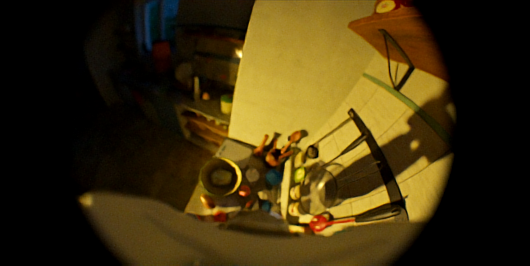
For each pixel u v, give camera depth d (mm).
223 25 853
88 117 814
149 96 1052
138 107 1391
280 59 406
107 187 531
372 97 262
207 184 509
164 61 996
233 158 700
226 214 452
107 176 614
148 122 1541
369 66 287
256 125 694
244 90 548
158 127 1561
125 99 1387
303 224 343
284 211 439
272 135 720
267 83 494
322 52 338
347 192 246
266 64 435
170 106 1059
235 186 529
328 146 452
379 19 81
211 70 1246
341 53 312
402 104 143
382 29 96
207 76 1317
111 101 1293
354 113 337
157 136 1440
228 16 780
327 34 285
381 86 220
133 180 829
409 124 117
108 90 1132
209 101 1091
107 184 554
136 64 1345
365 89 301
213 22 836
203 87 1259
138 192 771
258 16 303
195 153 1498
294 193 451
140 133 1330
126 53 1179
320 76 405
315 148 528
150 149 1243
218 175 544
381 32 106
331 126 481
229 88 1361
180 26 864
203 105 1021
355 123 319
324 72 388
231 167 621
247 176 646
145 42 1092
